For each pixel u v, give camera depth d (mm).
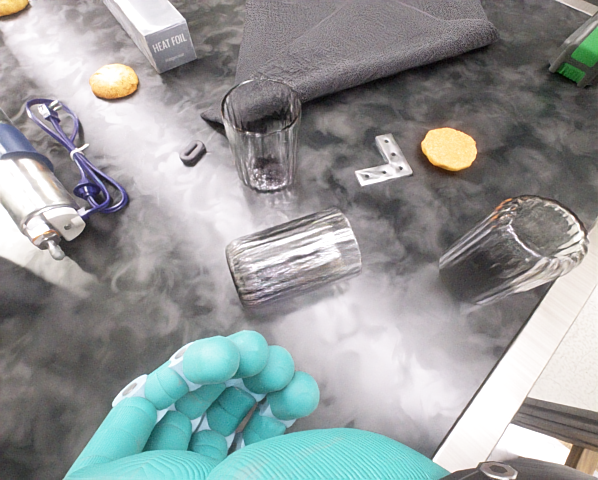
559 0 514
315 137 384
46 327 285
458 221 337
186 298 298
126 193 343
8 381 266
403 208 343
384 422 257
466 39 430
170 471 54
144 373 270
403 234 330
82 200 343
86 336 283
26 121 390
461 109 407
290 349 280
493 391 267
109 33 464
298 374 138
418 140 384
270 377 129
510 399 265
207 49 452
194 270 310
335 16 471
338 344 282
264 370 130
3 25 469
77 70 430
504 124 397
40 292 299
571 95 420
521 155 376
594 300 1130
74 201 310
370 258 318
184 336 284
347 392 266
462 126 395
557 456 786
